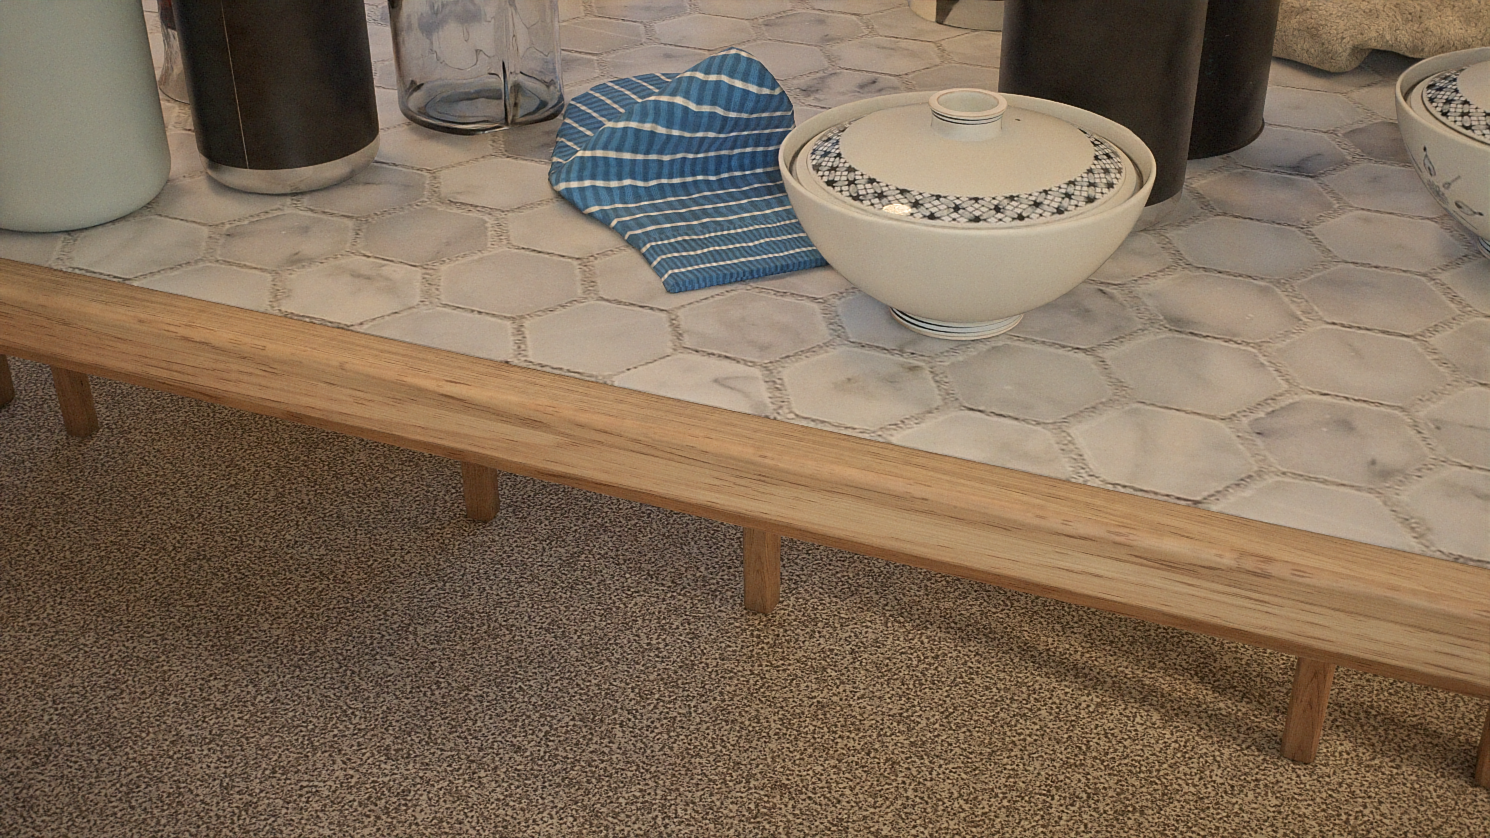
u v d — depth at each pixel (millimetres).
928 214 517
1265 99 750
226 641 1658
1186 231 636
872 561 1761
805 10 861
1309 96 753
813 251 613
